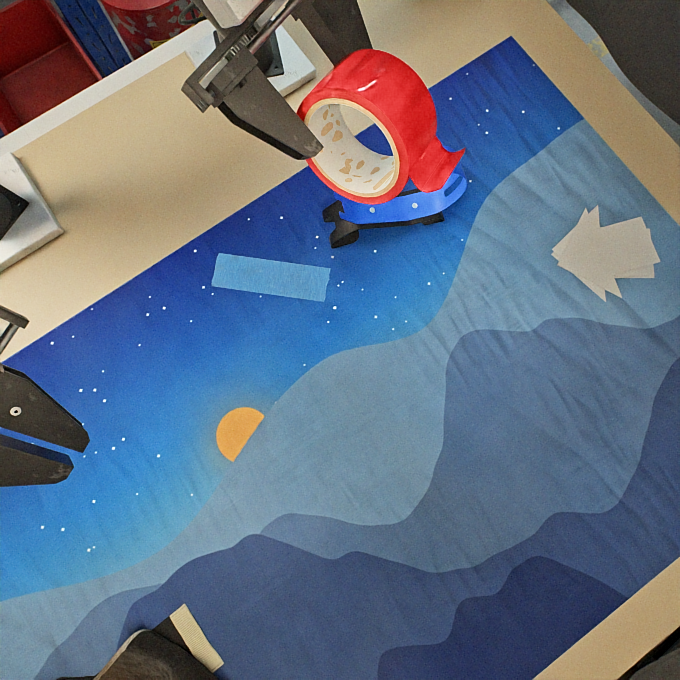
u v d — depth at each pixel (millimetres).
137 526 557
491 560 552
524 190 636
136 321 602
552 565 552
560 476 570
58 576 547
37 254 618
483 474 570
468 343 598
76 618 539
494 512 562
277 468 570
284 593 545
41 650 533
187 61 671
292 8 318
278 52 651
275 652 534
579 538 557
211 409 582
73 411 581
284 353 595
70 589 545
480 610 543
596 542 556
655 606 545
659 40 602
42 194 633
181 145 647
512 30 682
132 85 663
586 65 672
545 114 657
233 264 615
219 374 590
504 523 560
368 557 552
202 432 577
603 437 578
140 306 605
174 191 635
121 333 599
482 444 576
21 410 302
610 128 654
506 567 551
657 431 580
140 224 626
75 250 619
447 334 600
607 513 562
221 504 562
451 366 593
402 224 604
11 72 1485
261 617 540
